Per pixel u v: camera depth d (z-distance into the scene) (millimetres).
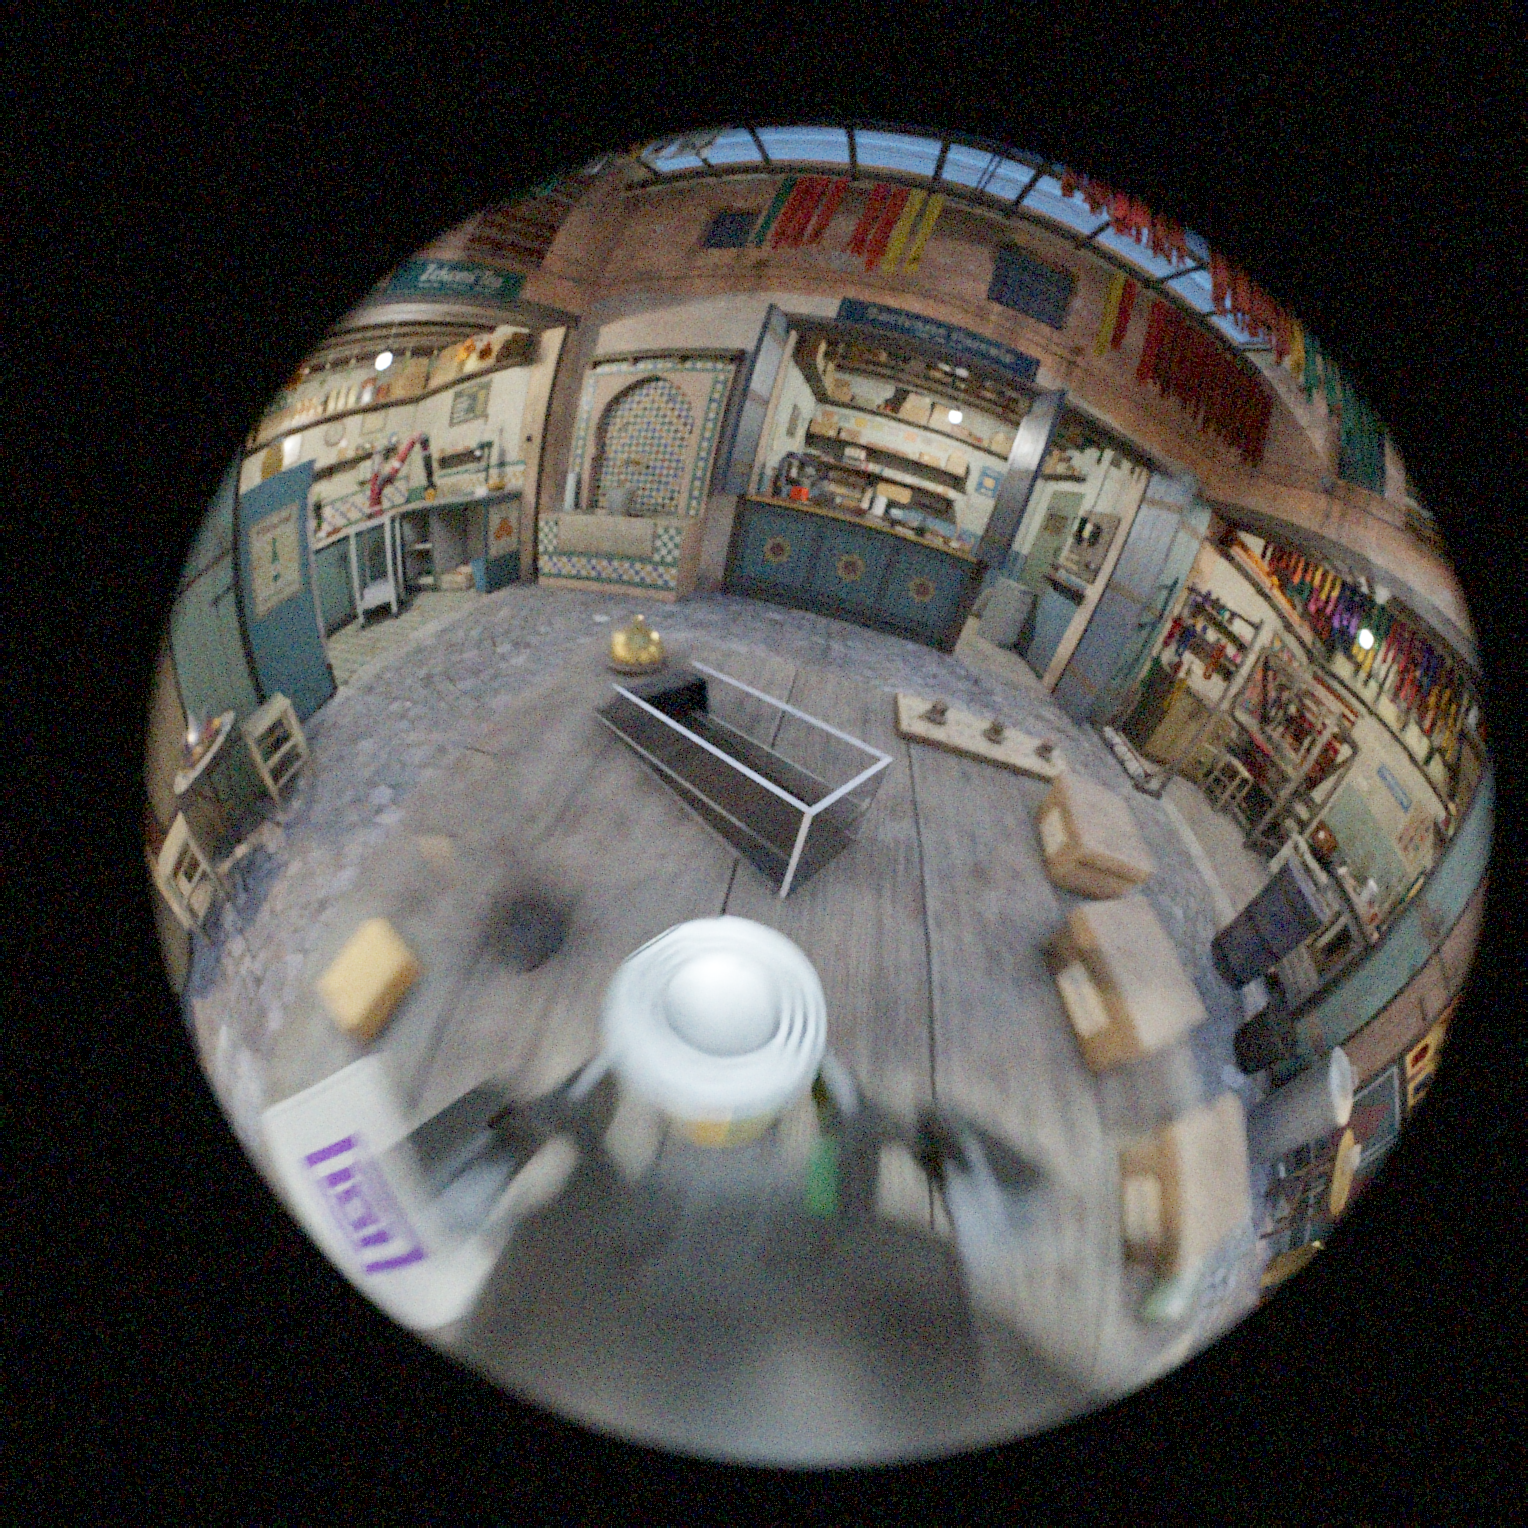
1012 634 4166
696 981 138
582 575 2670
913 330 1638
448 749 1292
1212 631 2428
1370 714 1382
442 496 1900
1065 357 1523
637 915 287
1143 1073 256
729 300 1508
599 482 2540
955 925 351
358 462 1139
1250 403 743
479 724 1442
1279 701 2682
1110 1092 242
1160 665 2583
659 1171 51
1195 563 2205
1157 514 1991
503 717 402
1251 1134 641
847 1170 61
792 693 581
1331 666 1852
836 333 1718
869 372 3028
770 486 2659
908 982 301
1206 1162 126
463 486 2140
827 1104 115
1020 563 4404
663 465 2480
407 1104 121
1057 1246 139
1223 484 1632
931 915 354
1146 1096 237
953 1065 254
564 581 2702
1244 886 2057
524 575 2797
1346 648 1361
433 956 203
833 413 3597
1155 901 1670
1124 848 384
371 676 1451
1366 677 1340
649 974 136
